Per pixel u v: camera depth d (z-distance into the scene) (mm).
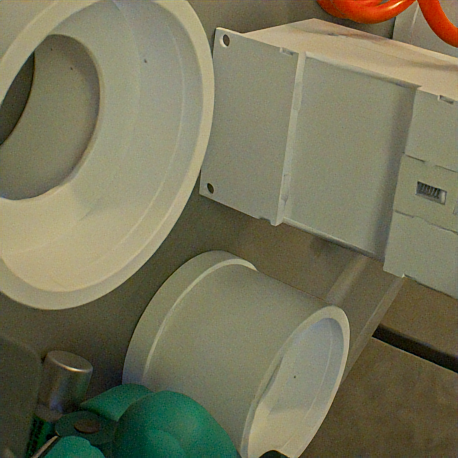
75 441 188
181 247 257
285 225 314
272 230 306
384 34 344
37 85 182
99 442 191
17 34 121
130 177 175
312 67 233
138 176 174
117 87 169
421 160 218
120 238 165
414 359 457
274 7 266
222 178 251
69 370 205
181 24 156
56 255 159
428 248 221
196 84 167
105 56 164
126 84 172
